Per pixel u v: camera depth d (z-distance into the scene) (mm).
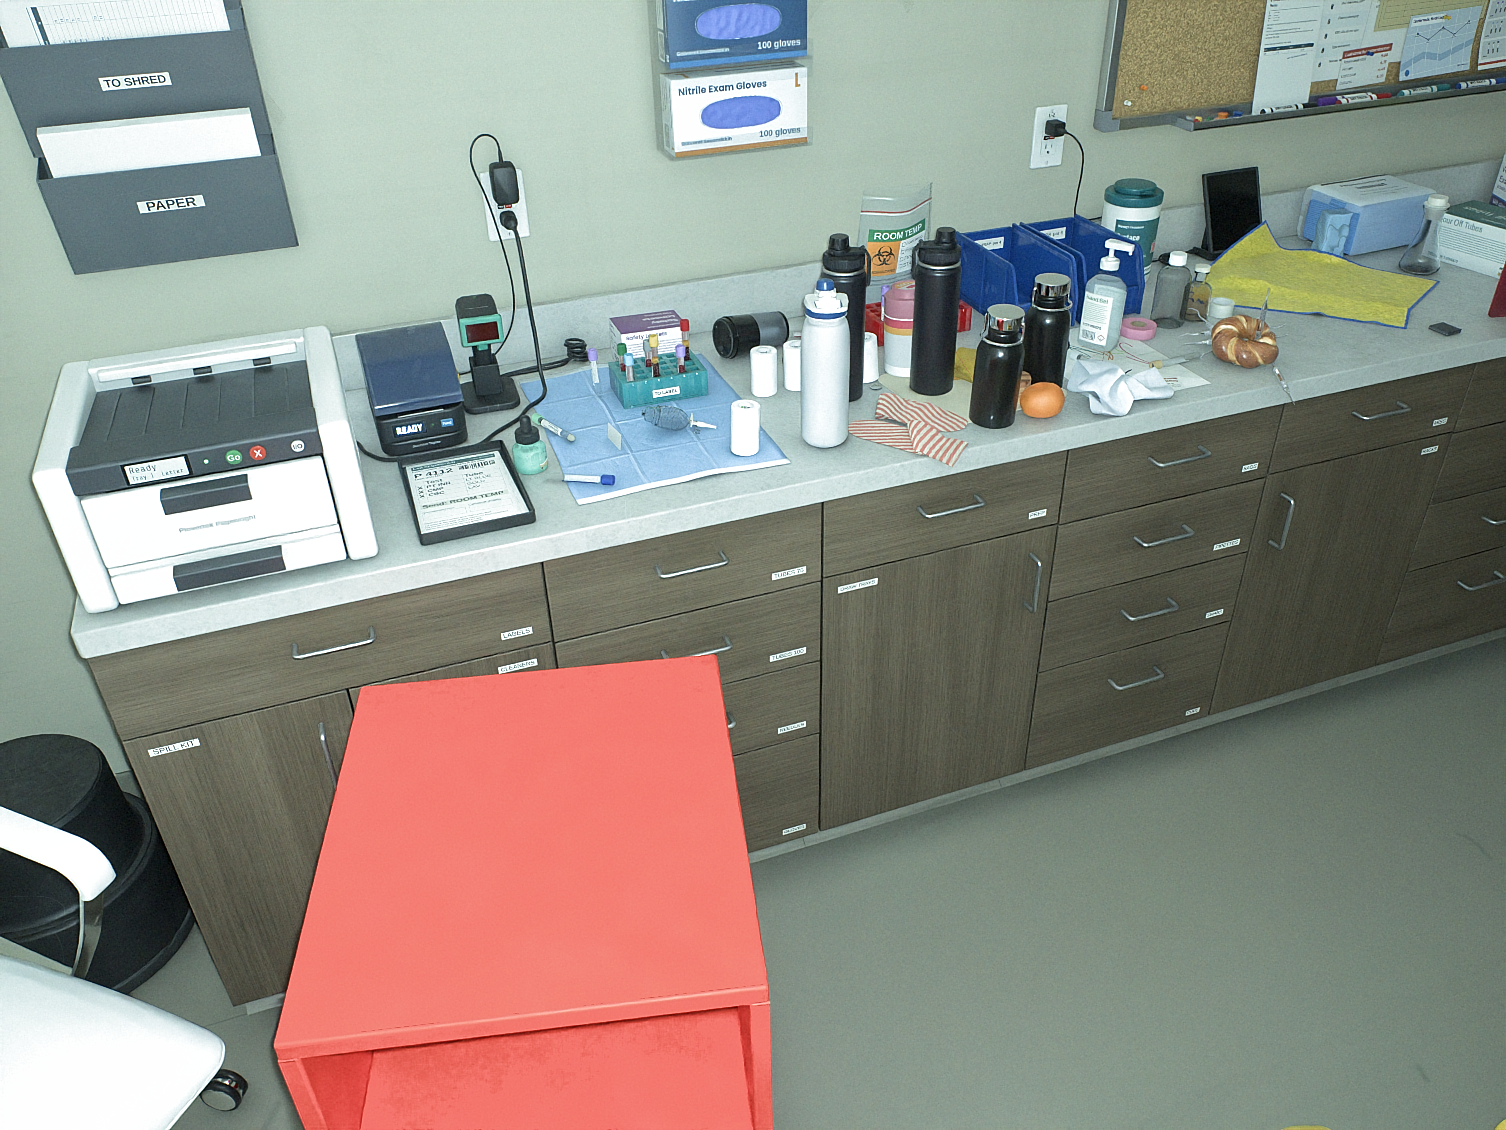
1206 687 2400
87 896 1438
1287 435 2106
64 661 2150
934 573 1974
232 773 1690
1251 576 2271
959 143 2254
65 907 1967
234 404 1587
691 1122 1304
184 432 1477
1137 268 2240
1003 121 2263
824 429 1813
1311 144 2549
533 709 1514
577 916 1235
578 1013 1143
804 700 2018
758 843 2162
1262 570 2273
